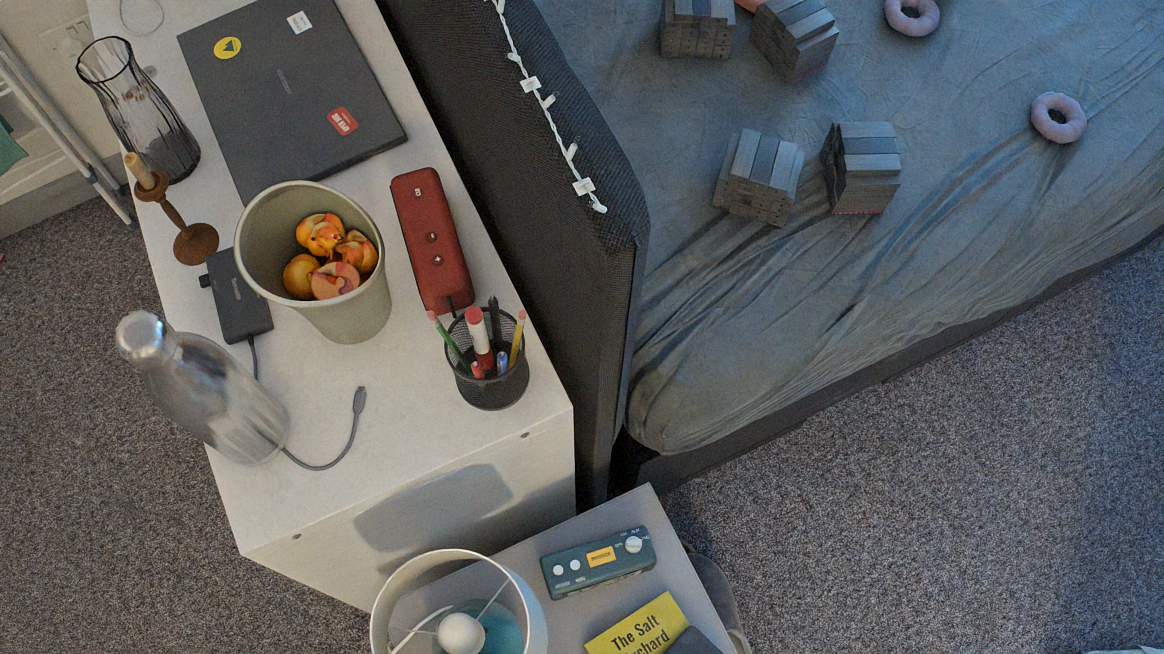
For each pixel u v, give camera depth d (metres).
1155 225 1.425
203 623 1.612
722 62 1.330
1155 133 1.301
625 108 1.294
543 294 1.030
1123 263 1.942
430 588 1.168
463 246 1.063
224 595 1.634
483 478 1.072
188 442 1.750
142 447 1.744
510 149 0.853
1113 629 1.623
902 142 1.280
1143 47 1.371
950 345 1.740
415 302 1.033
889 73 1.326
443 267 0.978
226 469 0.952
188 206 1.081
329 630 1.615
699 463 1.575
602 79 1.313
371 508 0.977
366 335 1.000
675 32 1.283
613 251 0.669
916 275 1.202
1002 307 1.380
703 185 1.244
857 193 1.179
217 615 1.619
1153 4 1.411
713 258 1.201
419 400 0.987
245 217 0.872
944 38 1.361
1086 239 1.318
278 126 1.106
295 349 1.008
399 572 0.888
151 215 1.075
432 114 1.336
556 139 0.706
